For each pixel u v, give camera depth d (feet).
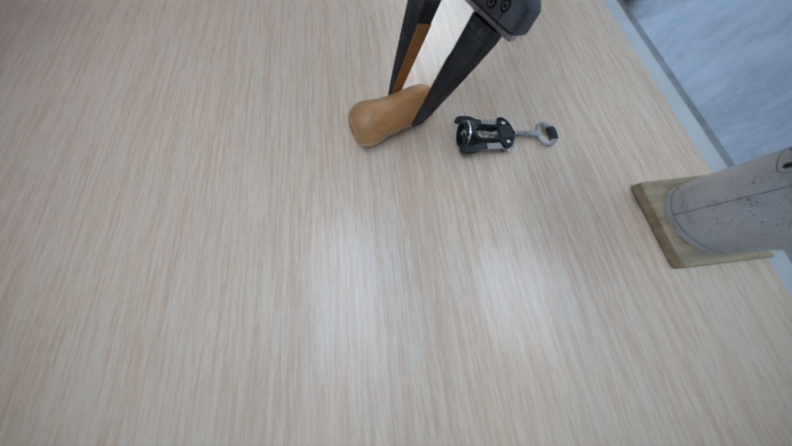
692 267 0.880
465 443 0.722
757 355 0.784
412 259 0.908
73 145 1.111
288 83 1.215
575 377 0.773
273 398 0.769
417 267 0.898
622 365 0.781
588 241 0.919
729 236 0.755
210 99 1.189
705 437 0.716
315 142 1.093
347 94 1.184
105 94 1.212
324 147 1.083
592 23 1.321
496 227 0.944
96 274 0.911
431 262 0.903
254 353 0.812
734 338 0.801
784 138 3.379
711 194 0.773
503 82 1.191
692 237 0.840
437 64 1.240
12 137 1.133
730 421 0.728
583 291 0.859
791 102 3.290
